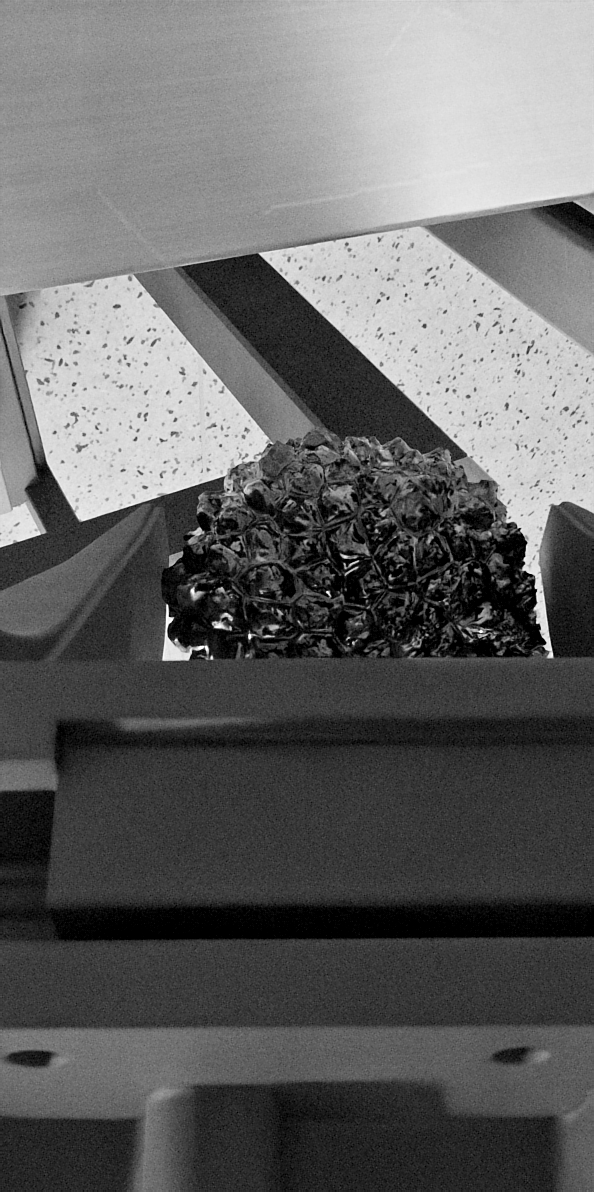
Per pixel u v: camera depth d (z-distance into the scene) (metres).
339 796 0.059
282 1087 0.060
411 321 1.415
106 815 0.058
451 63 0.278
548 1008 0.053
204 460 1.410
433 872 0.057
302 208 0.283
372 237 1.339
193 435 1.387
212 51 0.256
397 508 0.167
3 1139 0.065
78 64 0.248
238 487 0.175
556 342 1.510
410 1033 0.053
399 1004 0.053
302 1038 0.054
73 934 0.059
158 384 1.336
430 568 0.166
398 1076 0.058
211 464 1.417
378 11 0.265
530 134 0.295
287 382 0.370
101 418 1.332
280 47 0.261
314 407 0.359
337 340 0.385
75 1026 0.052
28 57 0.244
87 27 0.245
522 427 1.562
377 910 0.057
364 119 0.277
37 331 1.253
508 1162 0.064
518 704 0.060
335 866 0.057
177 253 0.277
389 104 0.277
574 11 0.282
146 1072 0.058
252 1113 0.059
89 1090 0.060
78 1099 0.061
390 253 1.357
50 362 1.276
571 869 0.057
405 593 0.167
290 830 0.058
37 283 0.269
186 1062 0.056
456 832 0.058
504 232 0.643
